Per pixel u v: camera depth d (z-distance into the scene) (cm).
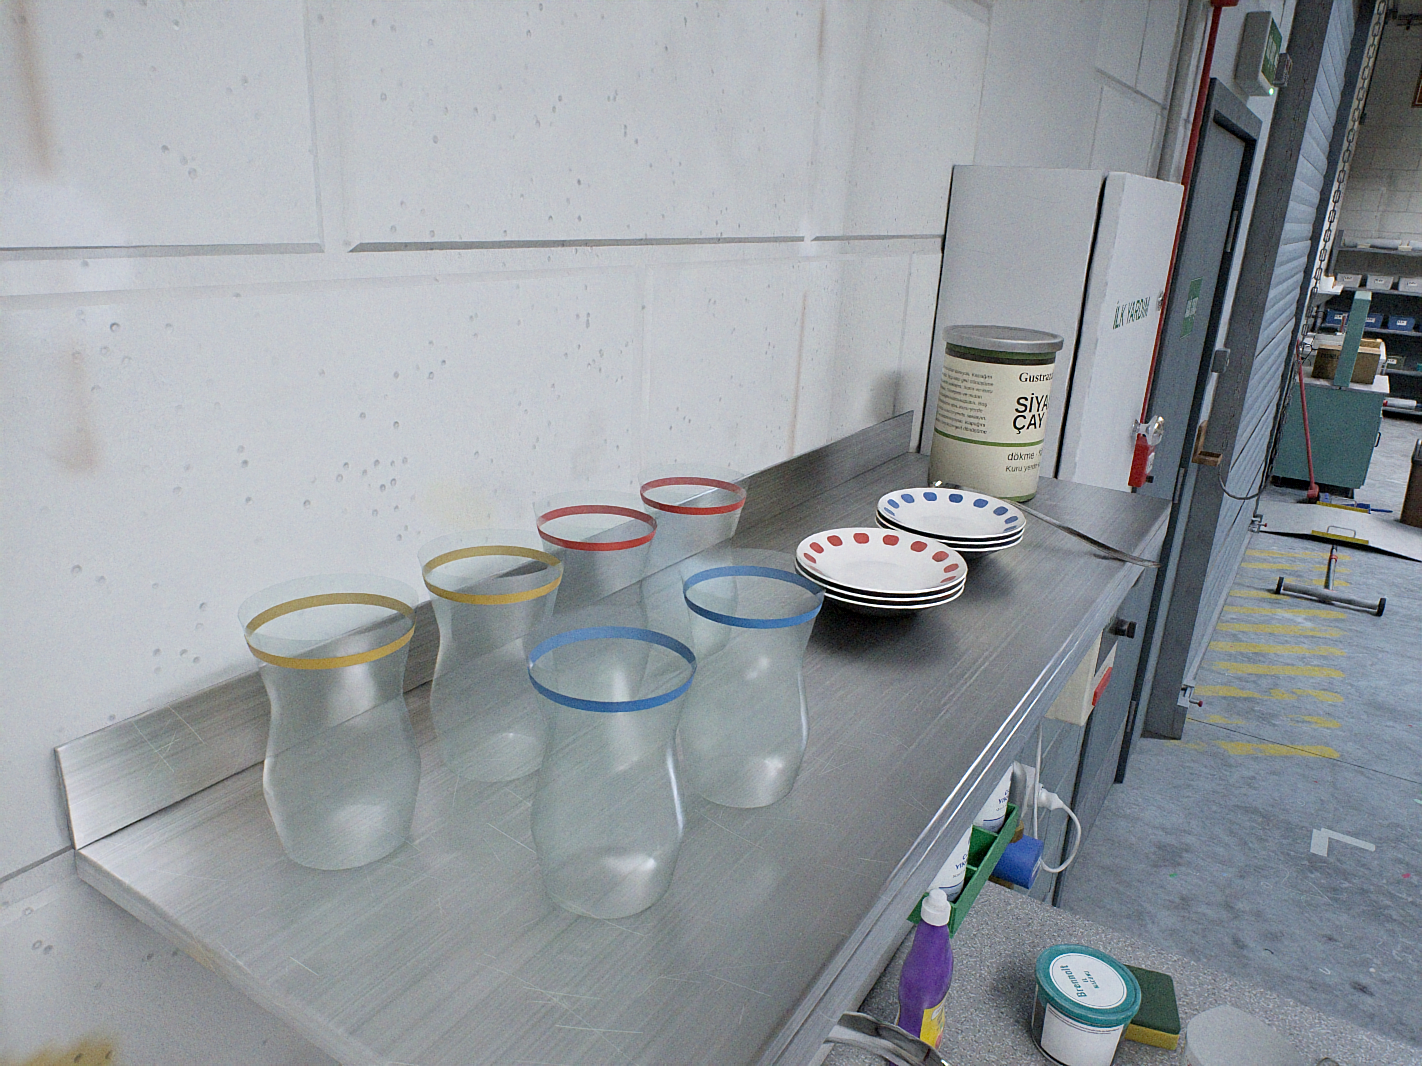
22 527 31.3
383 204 40.1
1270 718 392.1
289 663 30.9
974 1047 116.6
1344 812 331.9
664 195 55.7
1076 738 235.2
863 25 71.3
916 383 95.7
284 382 38.0
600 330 53.4
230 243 35.2
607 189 51.5
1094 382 90.9
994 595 61.5
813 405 77.5
